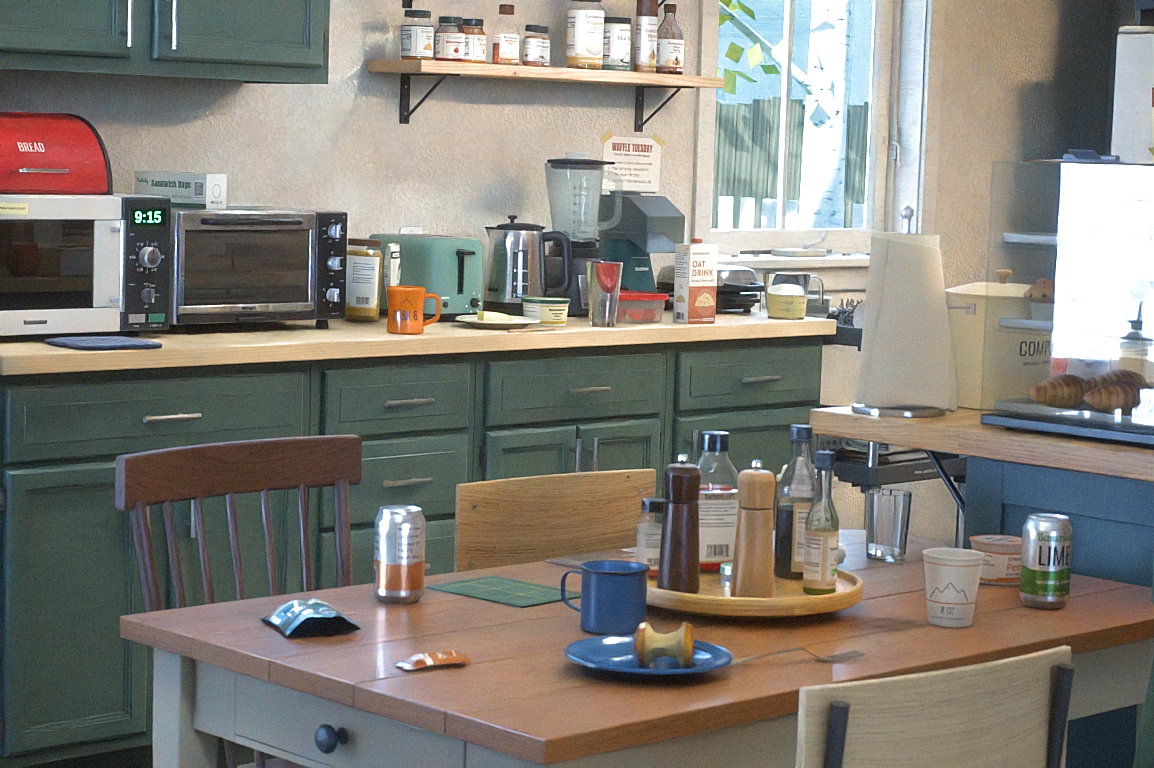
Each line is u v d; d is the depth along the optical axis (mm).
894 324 3949
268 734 2928
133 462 3311
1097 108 8020
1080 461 3644
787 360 6180
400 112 6002
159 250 5072
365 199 5958
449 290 5747
